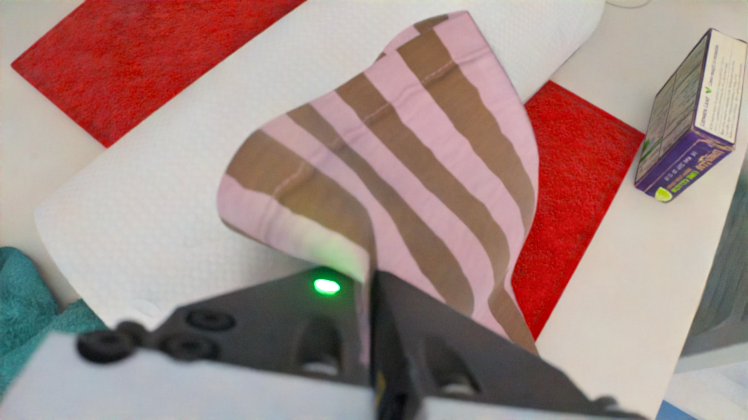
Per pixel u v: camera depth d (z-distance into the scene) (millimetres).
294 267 192
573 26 254
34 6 388
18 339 242
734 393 571
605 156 309
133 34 362
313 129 147
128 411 50
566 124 320
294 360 68
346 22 204
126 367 55
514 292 274
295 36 204
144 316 165
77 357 54
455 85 189
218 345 64
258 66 198
